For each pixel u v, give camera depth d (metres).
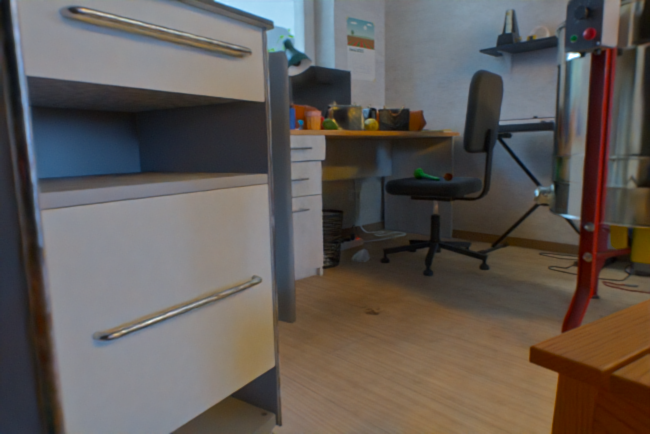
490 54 2.796
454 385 1.241
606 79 1.264
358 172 3.251
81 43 0.548
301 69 2.492
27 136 0.499
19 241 0.543
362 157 3.266
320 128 2.367
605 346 0.444
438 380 1.270
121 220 0.607
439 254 2.750
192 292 0.718
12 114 0.497
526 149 2.813
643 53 1.201
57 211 0.537
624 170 1.265
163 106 0.922
